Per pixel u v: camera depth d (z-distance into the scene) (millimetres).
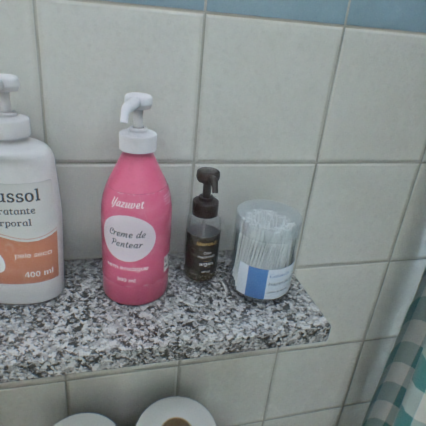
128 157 326
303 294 401
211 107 394
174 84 376
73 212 404
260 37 377
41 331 325
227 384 567
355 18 392
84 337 323
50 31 333
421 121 462
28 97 350
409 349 598
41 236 330
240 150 421
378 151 464
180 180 418
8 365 293
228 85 389
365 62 414
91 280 393
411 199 507
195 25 359
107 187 335
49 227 331
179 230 443
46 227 329
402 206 509
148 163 329
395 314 594
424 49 424
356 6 388
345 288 545
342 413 667
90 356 307
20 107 352
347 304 559
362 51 408
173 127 393
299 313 373
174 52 364
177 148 403
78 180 392
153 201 330
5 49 331
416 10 404
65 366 306
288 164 442
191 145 405
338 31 393
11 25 325
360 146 455
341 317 567
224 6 358
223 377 559
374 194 489
